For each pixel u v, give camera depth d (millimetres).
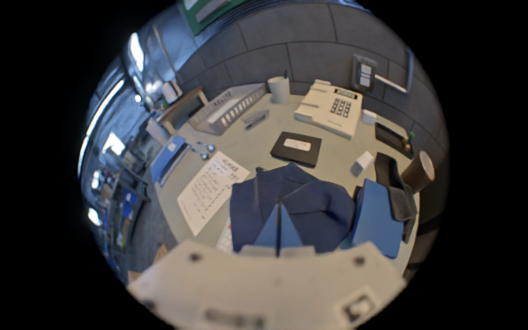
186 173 342
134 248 773
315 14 102
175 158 404
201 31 266
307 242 146
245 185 251
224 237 186
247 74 508
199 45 378
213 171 311
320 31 168
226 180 281
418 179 78
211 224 222
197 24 199
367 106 308
